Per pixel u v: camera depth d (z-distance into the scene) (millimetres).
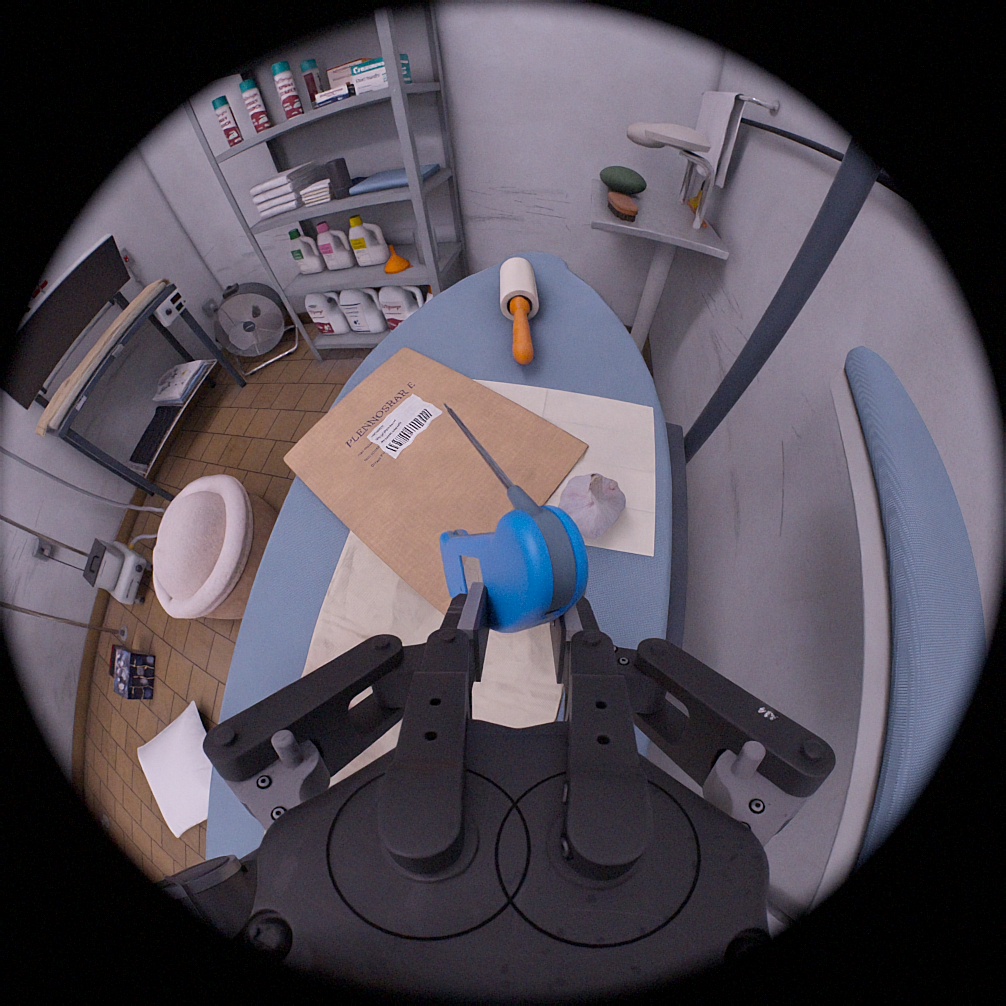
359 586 284
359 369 402
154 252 1023
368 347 1603
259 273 1547
